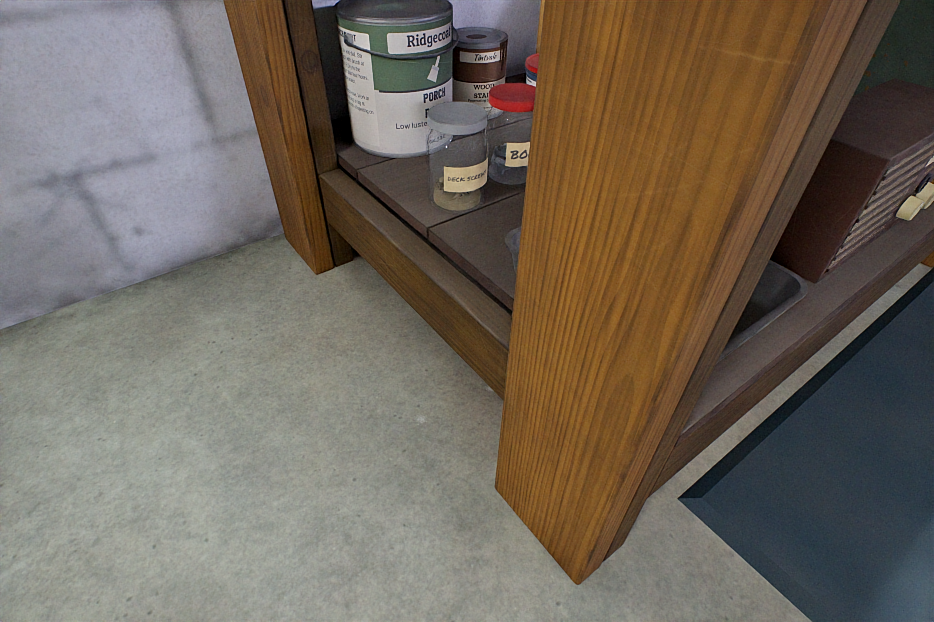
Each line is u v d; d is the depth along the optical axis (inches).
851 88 9.20
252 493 23.89
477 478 24.65
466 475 24.76
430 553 22.02
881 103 22.98
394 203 27.94
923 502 23.69
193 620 19.96
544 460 18.92
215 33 29.70
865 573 21.32
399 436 26.31
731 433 26.77
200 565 21.48
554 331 15.14
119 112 29.03
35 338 30.95
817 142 9.66
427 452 25.65
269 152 32.85
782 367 21.89
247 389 28.37
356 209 28.67
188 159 32.59
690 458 20.66
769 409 27.95
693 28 8.46
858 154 19.55
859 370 29.67
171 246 34.99
